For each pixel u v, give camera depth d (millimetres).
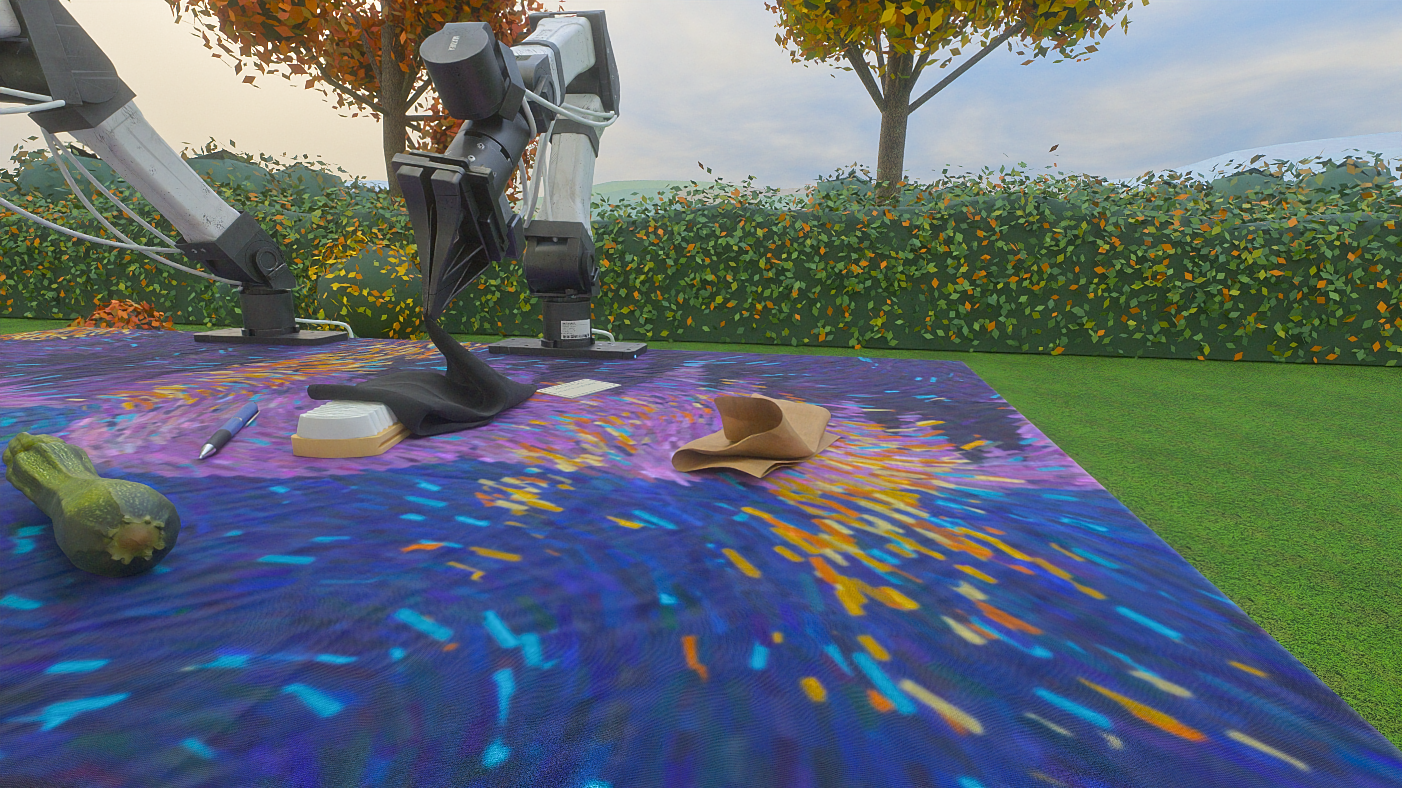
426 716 199
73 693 208
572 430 501
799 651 233
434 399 486
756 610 258
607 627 246
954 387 661
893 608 260
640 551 306
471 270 584
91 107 683
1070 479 405
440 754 185
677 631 244
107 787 173
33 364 742
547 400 594
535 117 624
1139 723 199
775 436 390
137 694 208
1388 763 184
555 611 256
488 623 248
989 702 207
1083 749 188
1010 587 277
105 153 724
